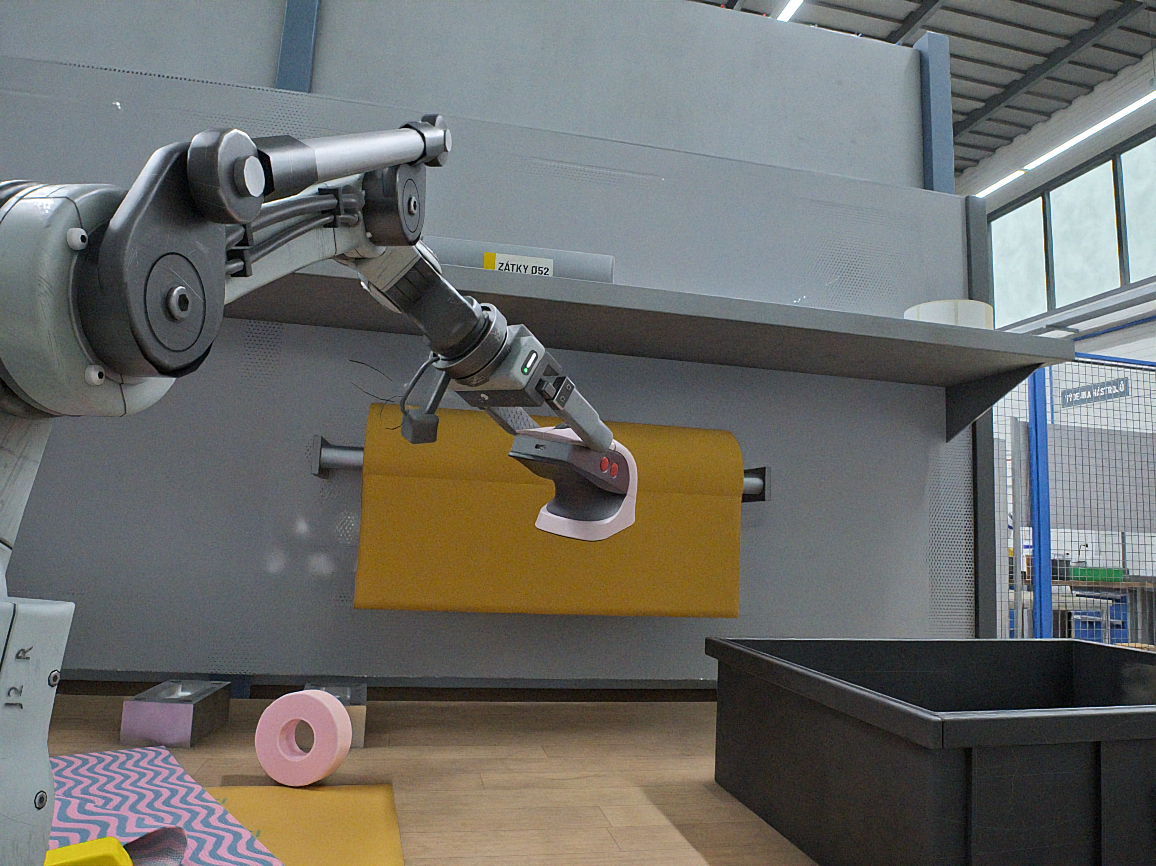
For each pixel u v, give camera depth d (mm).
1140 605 4451
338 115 940
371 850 475
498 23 1102
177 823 491
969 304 919
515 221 972
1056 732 399
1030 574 4308
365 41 1056
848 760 462
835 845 466
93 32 978
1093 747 413
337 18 1051
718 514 832
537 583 781
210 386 881
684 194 1040
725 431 883
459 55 1083
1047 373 7028
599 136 1011
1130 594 5377
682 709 918
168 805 521
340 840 488
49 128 865
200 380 868
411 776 624
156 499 843
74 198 184
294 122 927
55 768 579
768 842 520
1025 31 5974
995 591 1046
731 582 825
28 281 174
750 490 895
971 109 7189
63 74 875
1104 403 6391
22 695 180
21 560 806
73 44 971
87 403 192
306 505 877
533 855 482
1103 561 6088
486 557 774
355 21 1056
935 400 1085
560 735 776
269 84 1020
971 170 8246
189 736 661
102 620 816
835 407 1036
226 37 1015
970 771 390
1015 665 729
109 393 198
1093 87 6687
